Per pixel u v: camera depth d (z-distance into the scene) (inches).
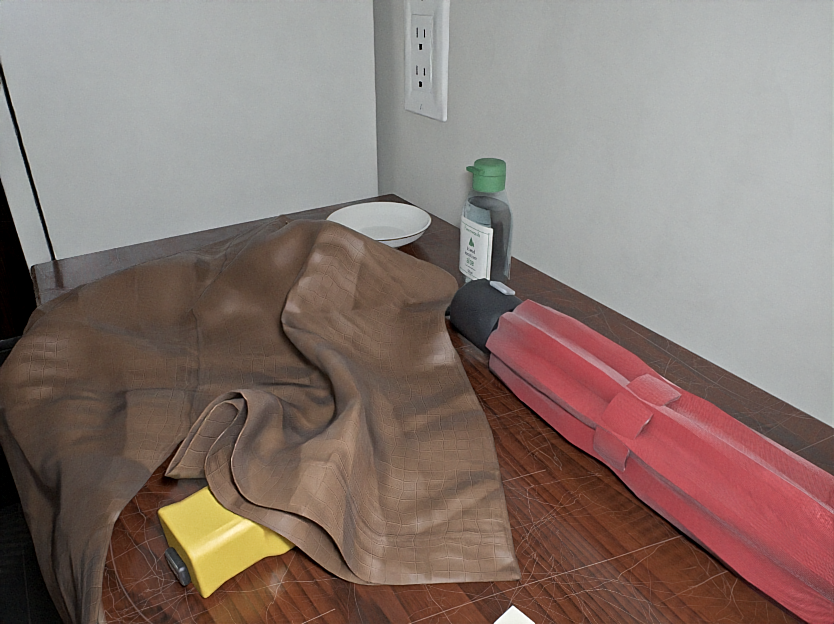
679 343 16.41
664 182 15.54
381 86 26.09
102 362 13.83
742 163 13.66
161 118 21.11
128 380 13.57
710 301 15.28
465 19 20.40
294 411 11.87
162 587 9.18
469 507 10.53
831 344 12.98
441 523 10.21
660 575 9.40
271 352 14.67
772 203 13.31
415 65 23.08
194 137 21.96
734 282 14.58
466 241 17.27
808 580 7.91
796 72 12.19
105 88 19.81
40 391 13.14
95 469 10.94
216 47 21.13
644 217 16.34
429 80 22.56
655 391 10.36
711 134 14.11
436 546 9.79
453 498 10.71
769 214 13.43
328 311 14.07
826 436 12.23
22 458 13.61
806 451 11.85
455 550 9.72
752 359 14.68
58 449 11.83
